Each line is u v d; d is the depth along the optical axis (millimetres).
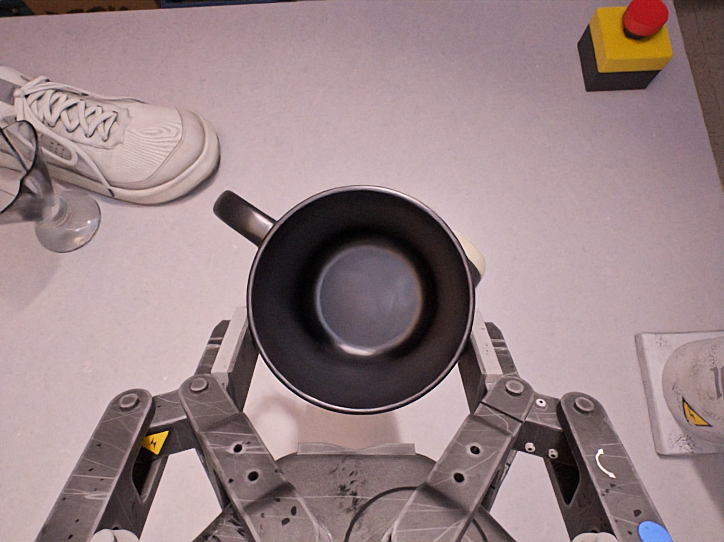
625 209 479
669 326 444
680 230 470
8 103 432
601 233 473
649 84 520
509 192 491
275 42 559
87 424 443
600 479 110
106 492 106
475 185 495
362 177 503
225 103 538
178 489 423
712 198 479
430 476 105
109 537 97
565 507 124
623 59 470
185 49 562
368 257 249
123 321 470
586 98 518
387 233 239
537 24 549
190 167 468
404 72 539
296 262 211
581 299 455
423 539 90
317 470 112
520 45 542
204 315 468
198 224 496
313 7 571
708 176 485
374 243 249
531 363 440
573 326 448
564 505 125
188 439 135
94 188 497
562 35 543
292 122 527
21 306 480
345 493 107
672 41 534
